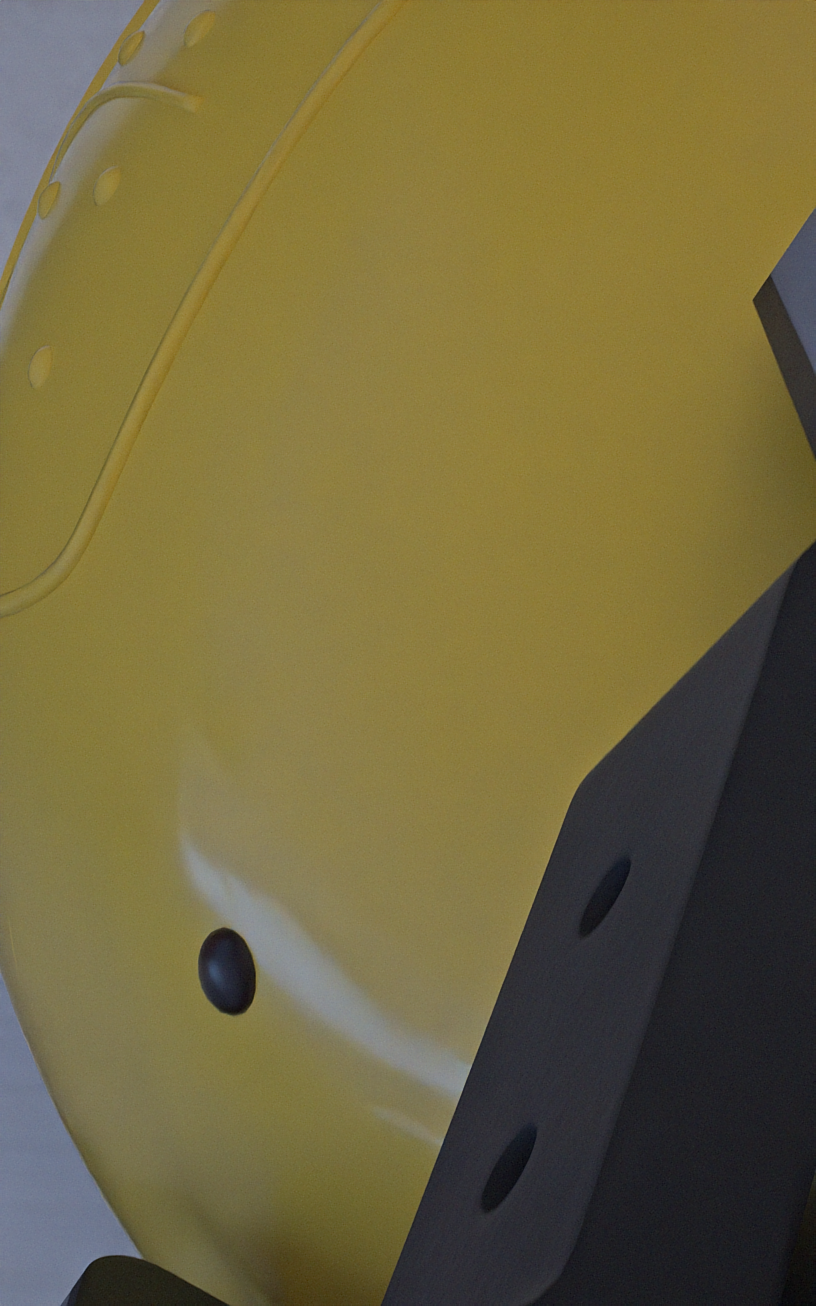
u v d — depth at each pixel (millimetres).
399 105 156
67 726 164
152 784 154
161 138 171
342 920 142
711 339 141
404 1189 140
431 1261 65
